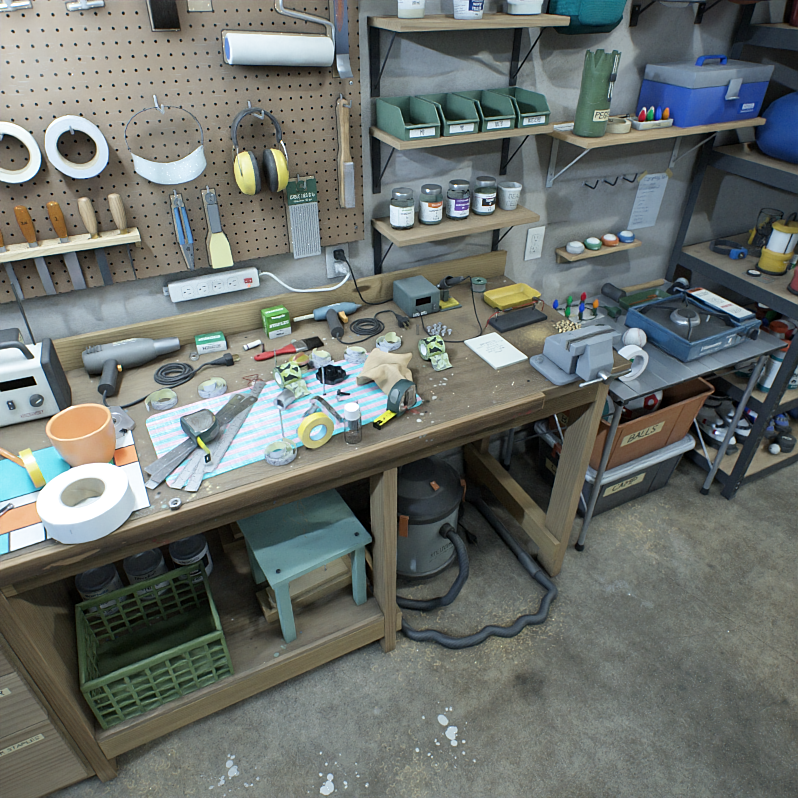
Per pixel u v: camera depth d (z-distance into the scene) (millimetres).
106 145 1250
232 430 1332
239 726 1706
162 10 1196
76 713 1392
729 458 2499
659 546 2246
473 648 1906
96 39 1195
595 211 2111
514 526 2318
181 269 1518
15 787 1406
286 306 1709
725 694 1795
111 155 1315
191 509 1155
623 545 2248
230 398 1428
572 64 1757
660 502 2428
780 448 2529
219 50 1300
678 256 2358
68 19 1160
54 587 1660
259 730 1698
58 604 1651
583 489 2266
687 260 2328
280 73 1378
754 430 2251
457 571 2145
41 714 1315
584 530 2164
